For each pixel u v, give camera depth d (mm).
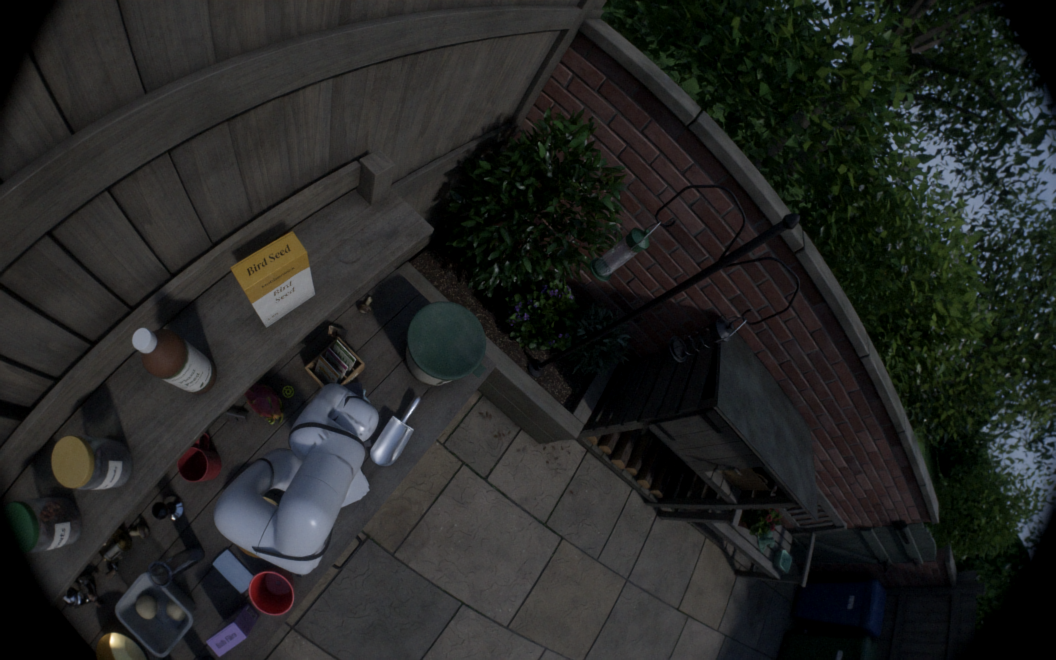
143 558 458
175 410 442
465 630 1368
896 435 1220
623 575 1841
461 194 1462
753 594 2193
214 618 487
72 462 246
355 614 1201
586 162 1217
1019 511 1162
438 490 1633
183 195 393
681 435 1370
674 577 1974
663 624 1789
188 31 236
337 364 827
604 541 1889
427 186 1246
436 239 1875
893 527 1536
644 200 1375
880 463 1366
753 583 2239
